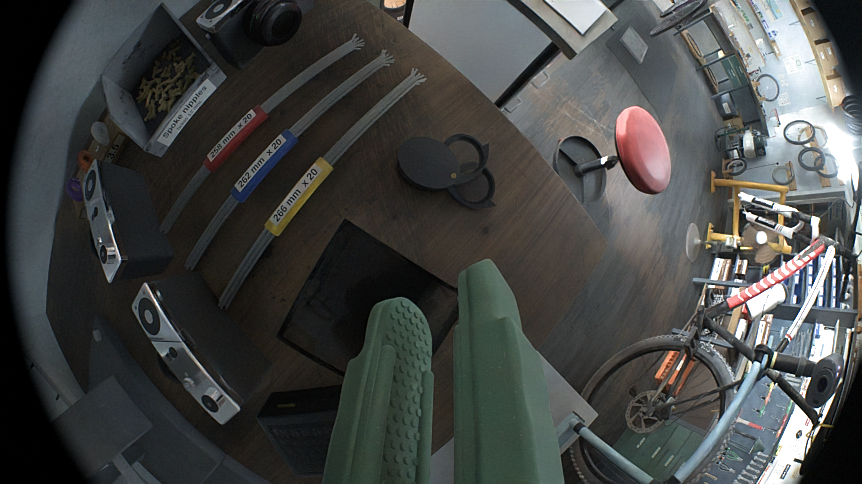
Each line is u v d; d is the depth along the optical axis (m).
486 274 0.071
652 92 1.594
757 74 1.336
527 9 0.359
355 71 0.195
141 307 0.087
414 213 0.206
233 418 0.155
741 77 1.488
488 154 0.206
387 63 0.202
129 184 0.112
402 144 0.187
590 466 0.537
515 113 1.203
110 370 0.087
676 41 2.042
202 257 0.159
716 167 2.016
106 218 0.076
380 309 0.085
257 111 0.160
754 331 0.822
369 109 0.198
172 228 0.149
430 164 0.191
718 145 2.121
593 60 1.400
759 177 1.649
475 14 0.569
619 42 1.523
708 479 0.520
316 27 0.184
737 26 1.113
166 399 0.128
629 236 1.402
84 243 0.097
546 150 1.242
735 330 1.028
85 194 0.064
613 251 1.356
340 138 0.192
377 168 0.199
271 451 0.162
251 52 0.159
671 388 0.566
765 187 1.179
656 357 1.535
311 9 0.181
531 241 0.232
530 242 0.231
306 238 0.184
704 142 1.922
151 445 0.091
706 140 1.953
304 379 0.179
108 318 0.109
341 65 0.191
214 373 0.106
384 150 0.201
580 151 1.194
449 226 0.213
